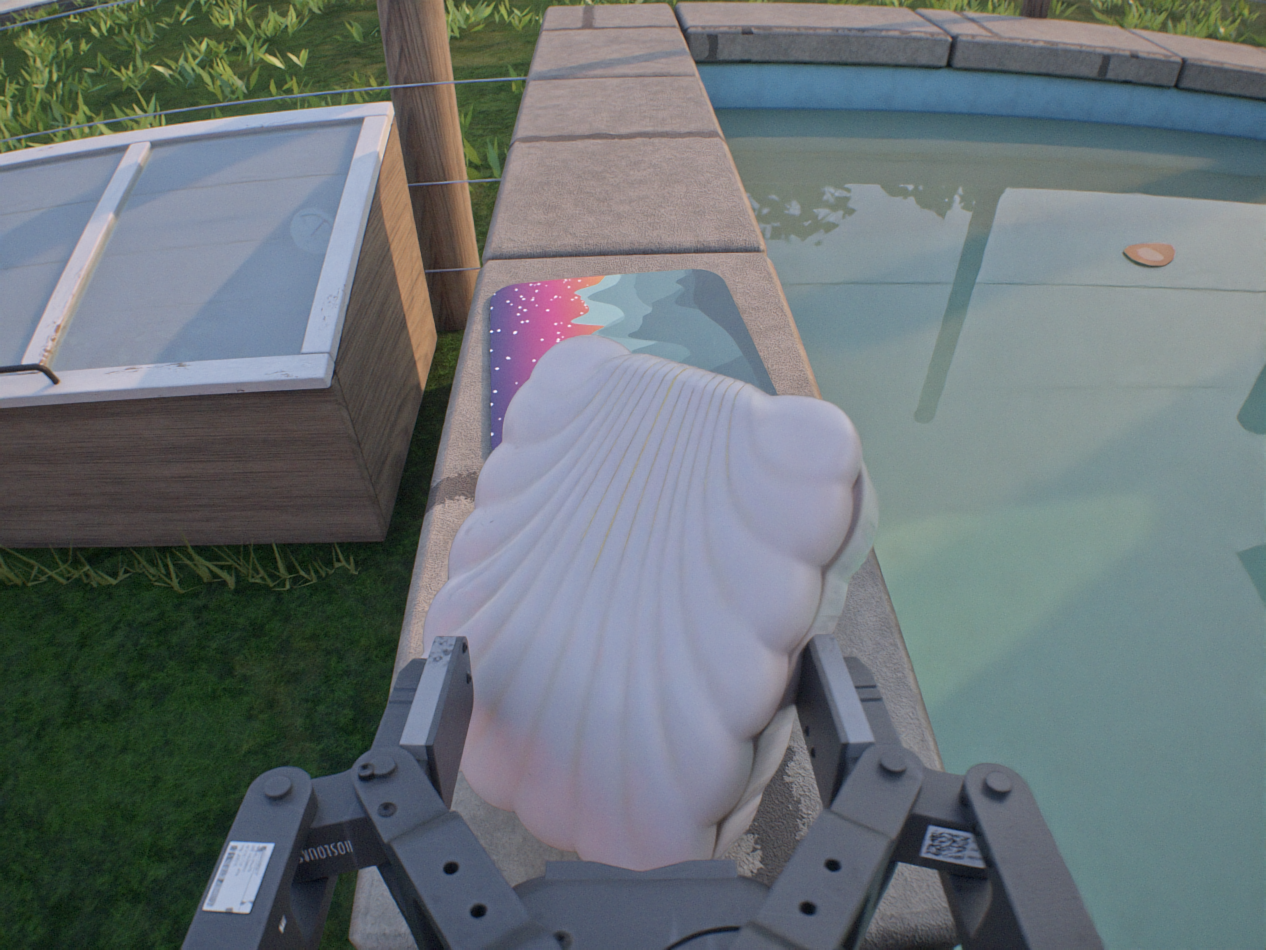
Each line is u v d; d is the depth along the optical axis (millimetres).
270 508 1092
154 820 826
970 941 122
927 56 1023
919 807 132
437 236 1427
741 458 165
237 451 1013
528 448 191
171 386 914
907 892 219
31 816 817
